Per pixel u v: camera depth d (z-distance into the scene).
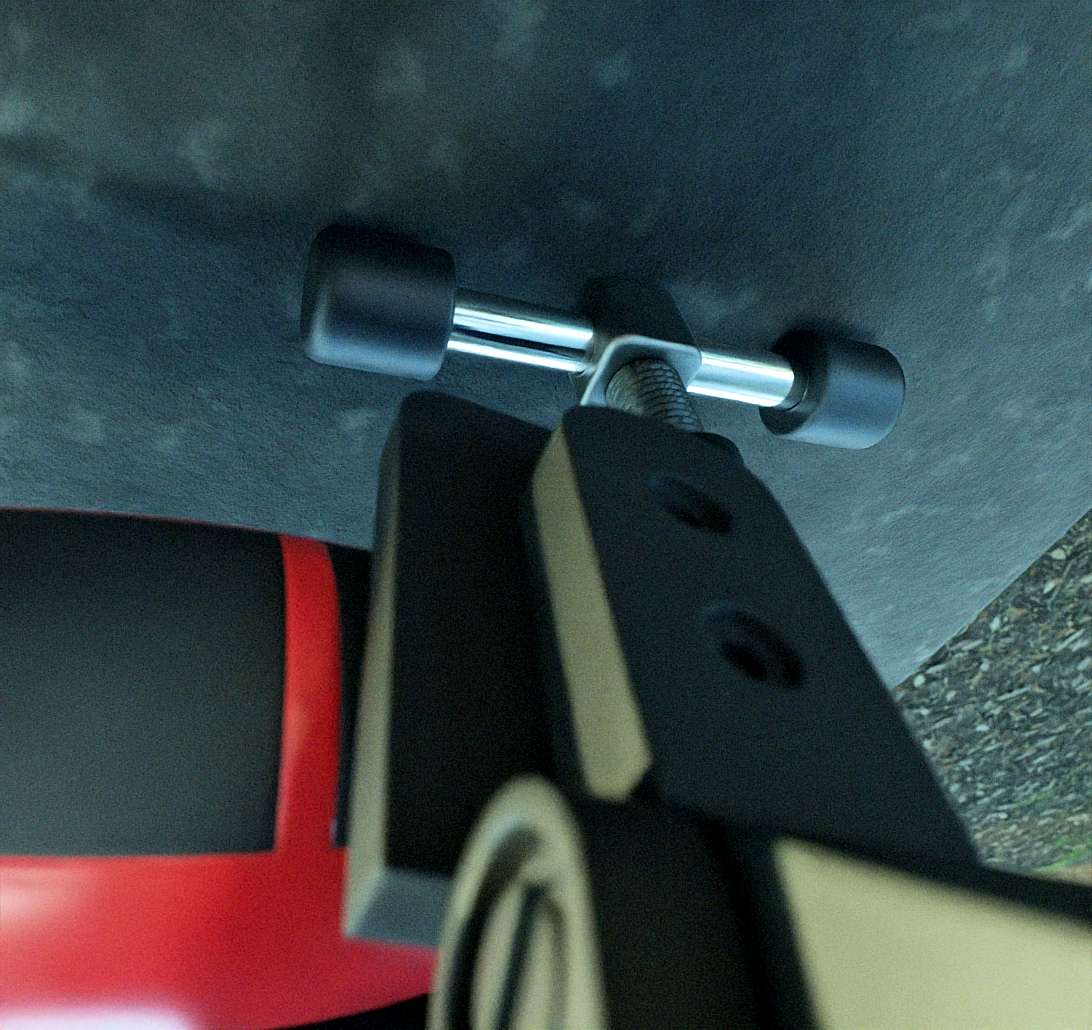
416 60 0.093
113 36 0.085
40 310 0.106
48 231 0.099
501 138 0.102
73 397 0.116
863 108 0.107
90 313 0.108
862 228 0.121
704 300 0.125
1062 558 1.215
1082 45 0.105
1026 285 0.134
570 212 0.110
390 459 0.059
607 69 0.098
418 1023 0.067
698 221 0.115
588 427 0.054
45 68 0.086
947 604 0.204
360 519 0.145
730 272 0.122
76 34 0.084
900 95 0.107
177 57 0.088
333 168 0.100
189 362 0.116
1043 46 0.104
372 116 0.097
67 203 0.097
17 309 0.105
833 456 0.156
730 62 0.100
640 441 0.056
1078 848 2.523
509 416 0.068
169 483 0.131
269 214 0.103
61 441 0.121
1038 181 0.120
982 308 0.136
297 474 0.135
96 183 0.096
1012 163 0.117
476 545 0.052
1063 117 0.113
